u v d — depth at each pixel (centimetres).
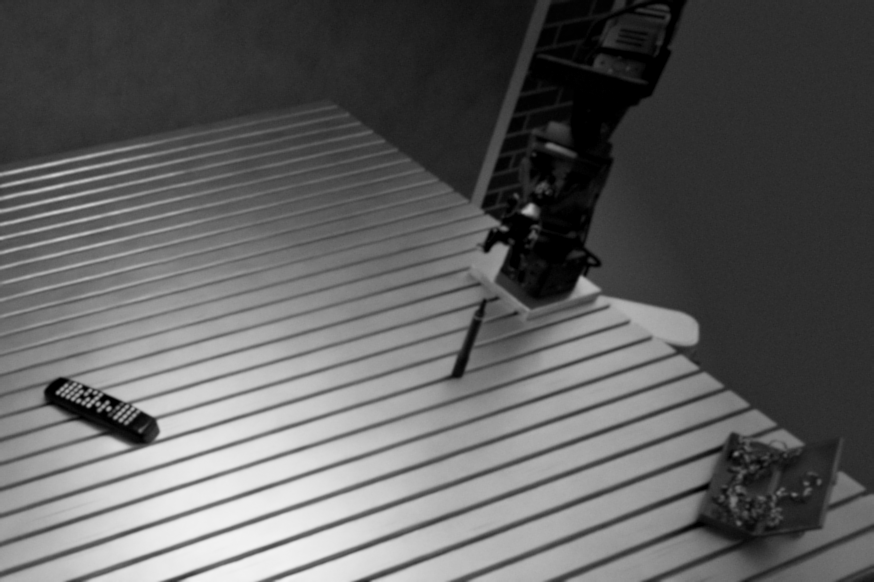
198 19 200.0
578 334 143.3
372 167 181.7
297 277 155.2
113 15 191.7
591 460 123.8
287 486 120.8
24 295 152.3
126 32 195.5
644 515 116.8
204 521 116.6
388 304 149.3
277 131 193.0
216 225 166.8
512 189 281.9
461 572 110.6
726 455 124.1
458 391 134.0
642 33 101.2
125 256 160.8
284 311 148.1
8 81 192.7
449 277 154.6
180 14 197.5
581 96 102.8
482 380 135.7
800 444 125.7
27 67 192.2
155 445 126.4
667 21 106.2
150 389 134.7
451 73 239.4
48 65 193.7
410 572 110.6
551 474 122.0
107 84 202.3
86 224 167.3
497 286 149.7
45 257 159.8
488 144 263.7
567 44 248.5
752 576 110.2
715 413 130.2
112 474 122.5
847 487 120.0
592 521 116.1
